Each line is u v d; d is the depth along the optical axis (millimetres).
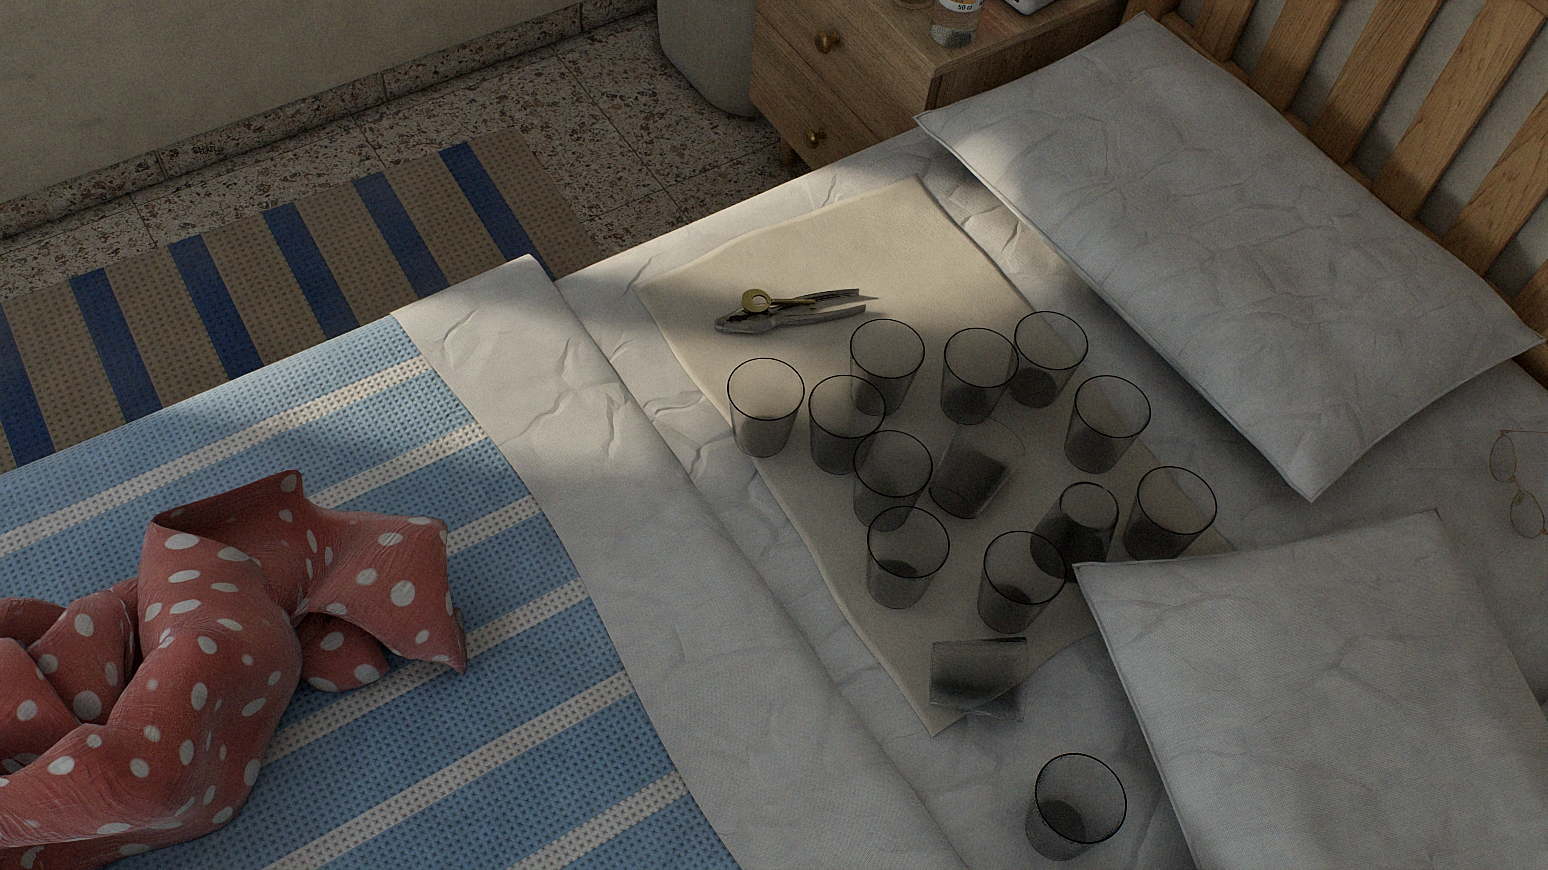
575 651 1299
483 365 1479
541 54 2575
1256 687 1210
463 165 2393
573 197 2372
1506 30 1466
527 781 1223
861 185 1682
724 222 1634
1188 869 1224
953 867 1203
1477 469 1499
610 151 2442
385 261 2257
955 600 1361
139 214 2285
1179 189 1577
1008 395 1511
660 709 1268
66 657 1094
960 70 1865
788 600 1350
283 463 1393
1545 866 1139
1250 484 1468
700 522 1387
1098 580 1312
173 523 1180
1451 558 1320
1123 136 1600
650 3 2658
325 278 2228
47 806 998
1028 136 1603
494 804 1209
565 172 2405
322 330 2167
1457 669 1233
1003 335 1559
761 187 2417
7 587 1298
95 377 2087
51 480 1366
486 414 1444
